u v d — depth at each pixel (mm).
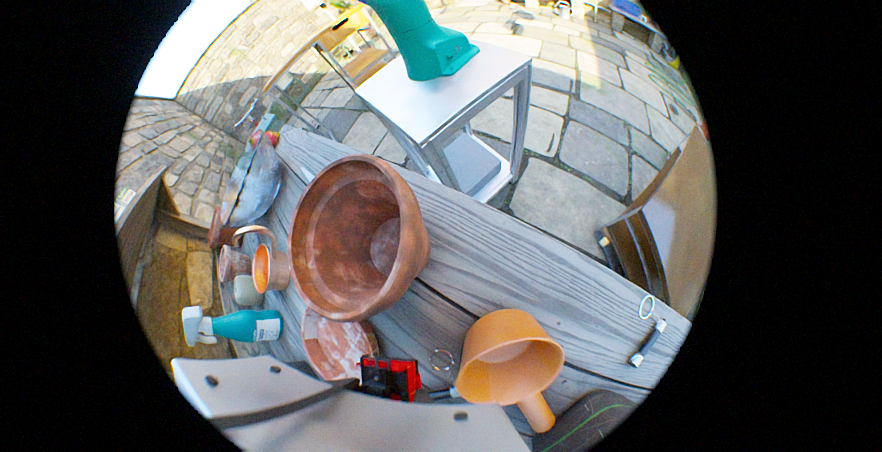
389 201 182
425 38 296
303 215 157
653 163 526
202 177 655
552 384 91
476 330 120
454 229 195
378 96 452
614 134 734
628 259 452
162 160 319
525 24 1401
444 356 152
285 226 332
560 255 141
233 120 2057
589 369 78
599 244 663
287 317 257
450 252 189
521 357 117
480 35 1591
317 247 162
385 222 225
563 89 990
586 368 81
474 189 850
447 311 169
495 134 1124
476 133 1184
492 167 809
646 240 411
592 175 775
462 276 176
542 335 83
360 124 1742
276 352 245
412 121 364
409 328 177
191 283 218
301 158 388
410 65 372
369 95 474
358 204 189
